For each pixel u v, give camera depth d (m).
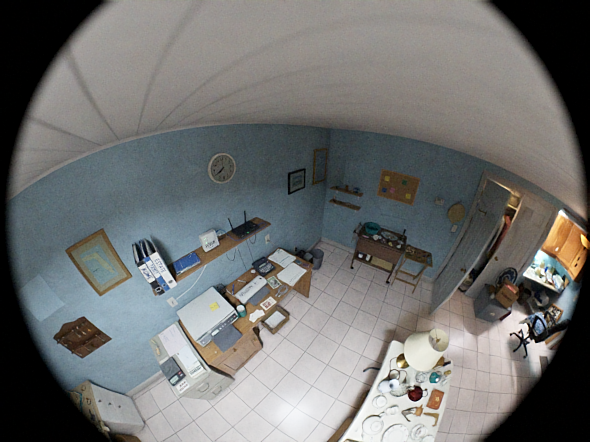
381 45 0.107
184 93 0.252
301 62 0.186
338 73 0.223
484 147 0.509
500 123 0.150
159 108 0.298
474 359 0.847
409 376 0.693
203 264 1.053
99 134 0.256
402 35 0.076
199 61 0.137
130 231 0.730
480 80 0.078
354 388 1.085
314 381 1.206
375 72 0.189
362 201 2.601
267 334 1.728
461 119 0.275
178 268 0.961
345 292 2.316
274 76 0.249
